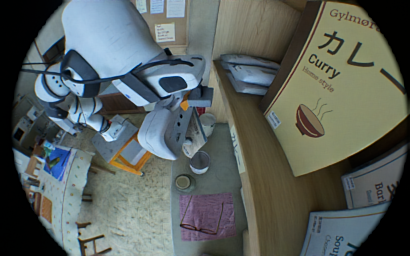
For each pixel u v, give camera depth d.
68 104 0.178
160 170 1.122
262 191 0.076
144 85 0.091
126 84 0.086
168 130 0.157
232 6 0.149
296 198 0.069
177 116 0.182
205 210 0.313
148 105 1.540
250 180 0.083
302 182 0.080
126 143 0.664
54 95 0.080
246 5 0.143
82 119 0.372
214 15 0.615
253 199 0.072
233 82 0.178
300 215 0.056
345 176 0.070
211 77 0.354
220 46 0.258
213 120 0.470
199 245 0.212
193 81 0.100
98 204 0.629
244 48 0.262
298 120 0.084
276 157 0.100
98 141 0.594
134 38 0.065
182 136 0.189
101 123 0.508
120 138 0.653
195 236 0.237
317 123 0.063
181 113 0.190
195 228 0.244
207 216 0.297
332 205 0.054
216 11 0.578
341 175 0.080
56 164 0.292
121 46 0.061
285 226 0.051
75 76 0.055
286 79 0.091
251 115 0.139
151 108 1.606
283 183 0.081
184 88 0.108
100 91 0.108
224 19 0.184
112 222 0.553
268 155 0.101
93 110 0.406
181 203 0.321
